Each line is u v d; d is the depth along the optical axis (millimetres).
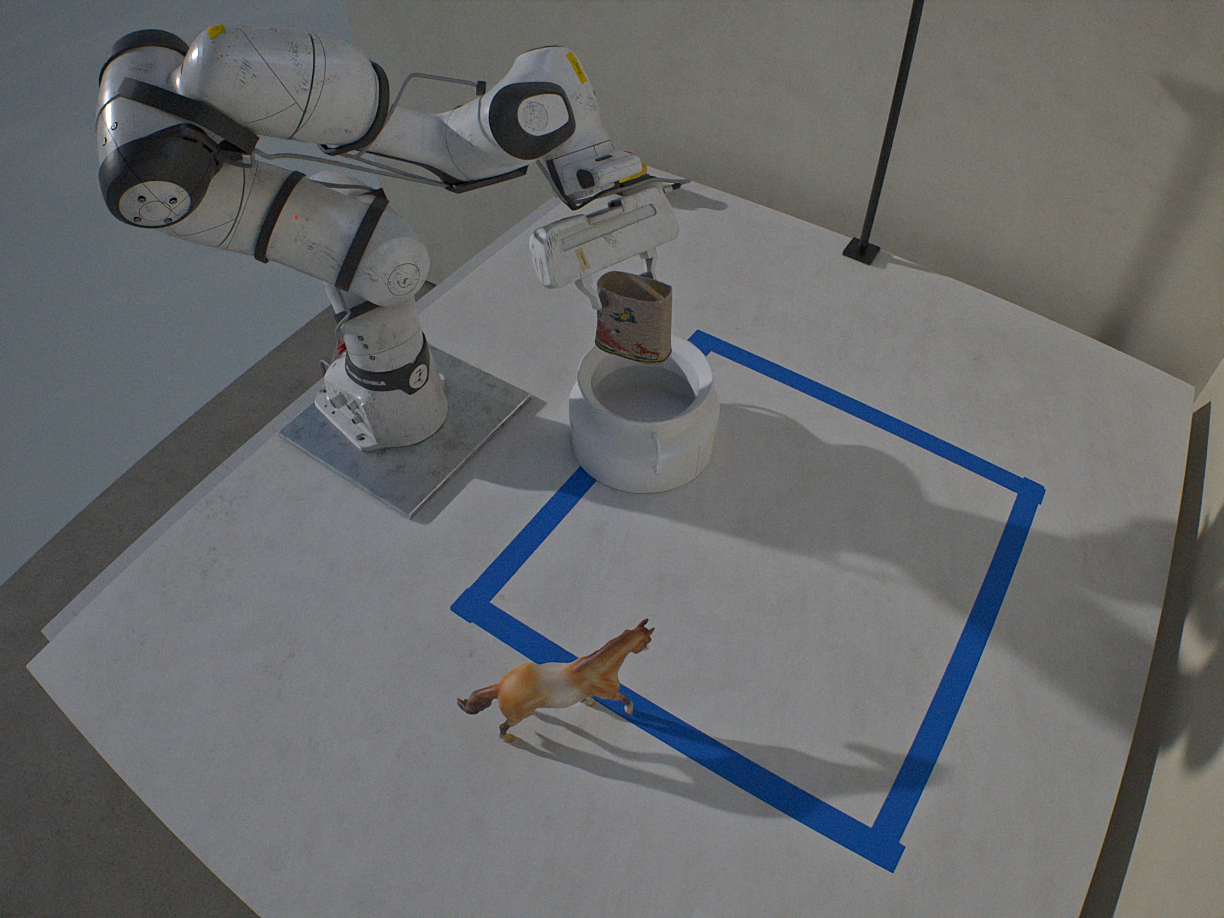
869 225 1507
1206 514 1145
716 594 1066
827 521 1144
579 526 1135
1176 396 1327
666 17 1590
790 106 1580
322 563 1088
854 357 1368
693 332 1402
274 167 864
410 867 831
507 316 1426
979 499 1171
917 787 892
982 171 1439
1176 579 1162
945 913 794
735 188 1794
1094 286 1450
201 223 799
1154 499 1172
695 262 1535
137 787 867
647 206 1018
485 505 1157
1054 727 934
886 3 1325
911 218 1596
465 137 893
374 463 1190
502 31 1839
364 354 1091
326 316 2607
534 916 801
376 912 796
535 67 889
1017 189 1421
